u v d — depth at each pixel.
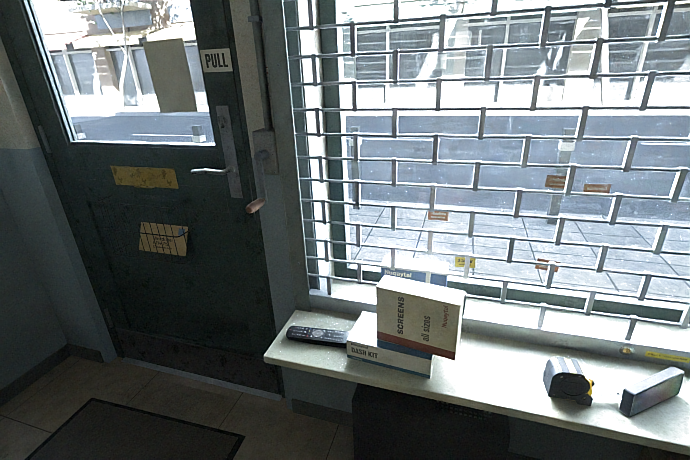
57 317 1.787
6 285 1.579
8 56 1.300
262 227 1.198
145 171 1.310
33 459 1.360
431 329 0.874
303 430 1.430
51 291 1.715
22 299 1.642
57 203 1.509
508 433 0.946
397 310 0.897
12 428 1.491
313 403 1.460
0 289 1.559
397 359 0.922
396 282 0.910
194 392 1.620
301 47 0.939
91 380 1.708
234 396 1.592
